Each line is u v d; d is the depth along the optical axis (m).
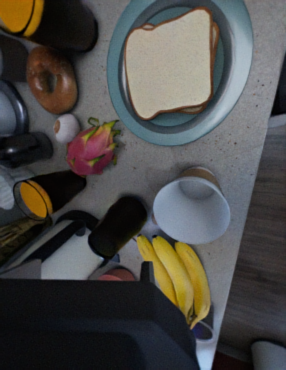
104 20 0.254
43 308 0.056
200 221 0.251
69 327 0.050
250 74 0.218
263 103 0.225
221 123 0.251
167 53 0.212
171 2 0.208
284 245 1.184
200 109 0.233
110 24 0.253
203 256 0.356
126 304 0.058
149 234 0.387
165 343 0.050
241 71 0.208
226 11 0.193
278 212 1.115
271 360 1.434
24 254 0.339
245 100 0.230
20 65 0.307
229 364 1.672
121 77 0.262
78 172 0.305
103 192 0.388
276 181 1.050
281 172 1.022
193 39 0.197
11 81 0.360
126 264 0.459
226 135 0.255
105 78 0.287
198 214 0.267
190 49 0.202
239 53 0.203
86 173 0.301
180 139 0.266
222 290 0.374
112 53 0.253
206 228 0.232
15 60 0.297
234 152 0.260
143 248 0.342
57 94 0.292
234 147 0.257
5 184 0.460
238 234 0.309
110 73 0.265
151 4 0.215
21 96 0.366
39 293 0.064
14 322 0.051
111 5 0.243
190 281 0.330
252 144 0.247
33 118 0.378
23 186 0.309
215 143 0.264
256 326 1.561
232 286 1.484
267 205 1.123
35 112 0.369
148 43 0.216
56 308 0.056
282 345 1.481
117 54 0.251
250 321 1.564
